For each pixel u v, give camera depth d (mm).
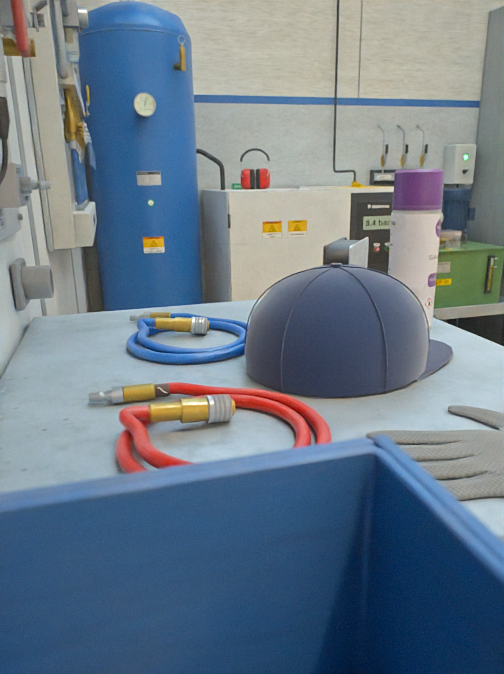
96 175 2271
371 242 2492
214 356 614
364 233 2470
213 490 162
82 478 380
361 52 2829
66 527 152
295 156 2891
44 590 156
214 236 2597
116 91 2107
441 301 2835
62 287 1419
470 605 130
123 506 155
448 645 141
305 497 172
